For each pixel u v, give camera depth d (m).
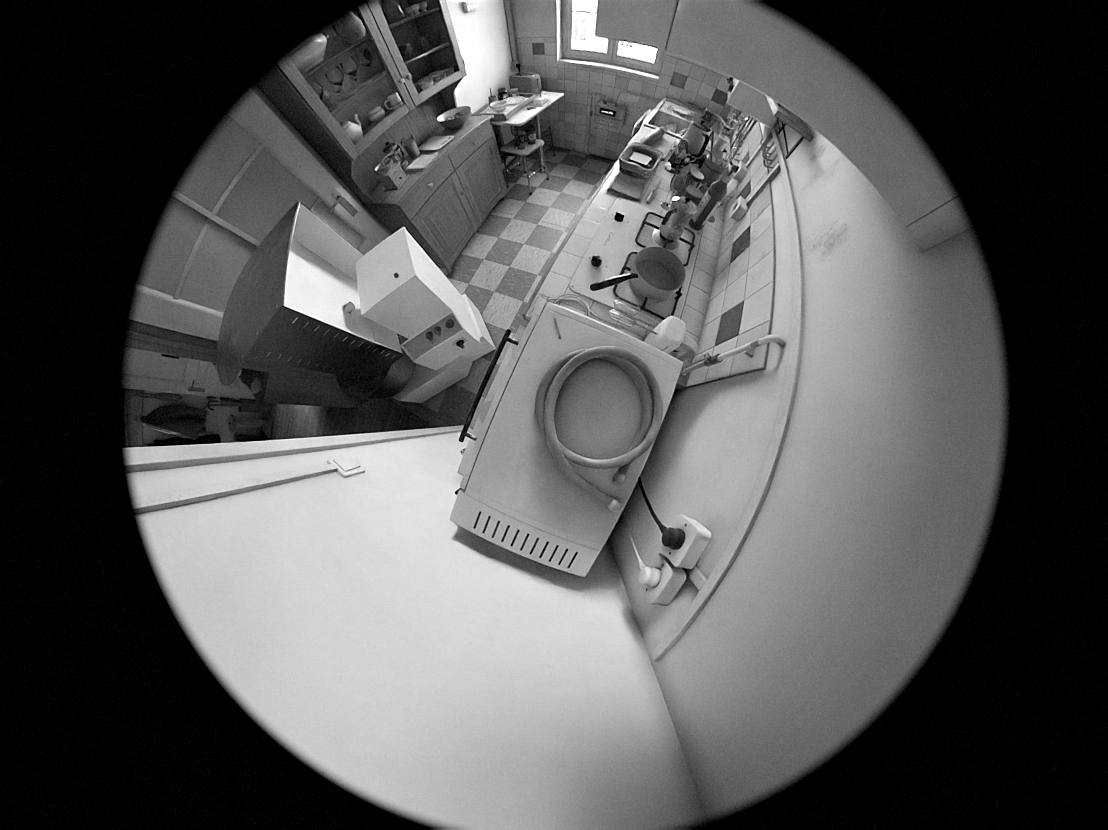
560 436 0.457
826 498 0.167
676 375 0.464
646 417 0.442
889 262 0.105
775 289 0.382
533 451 0.456
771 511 0.245
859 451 0.142
